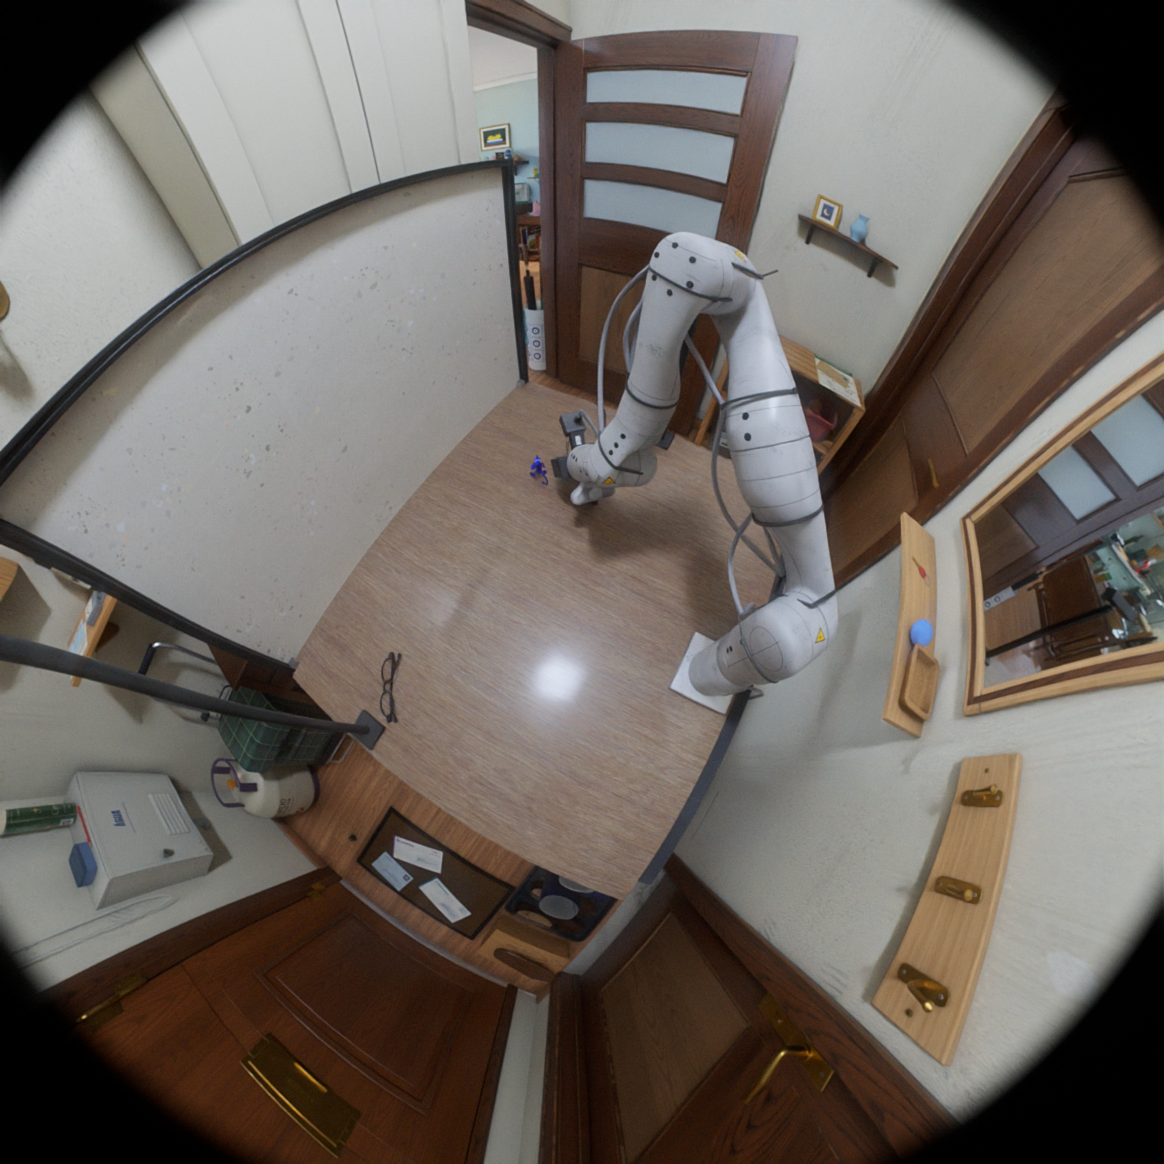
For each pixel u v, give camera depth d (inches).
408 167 12.86
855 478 50.49
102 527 6.73
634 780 22.79
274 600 21.57
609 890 18.92
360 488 26.15
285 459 18.09
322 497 22.74
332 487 23.27
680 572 29.69
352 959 20.67
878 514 38.74
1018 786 5.16
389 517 31.26
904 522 21.43
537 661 26.52
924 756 12.92
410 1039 12.64
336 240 11.72
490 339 30.84
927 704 14.37
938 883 5.94
